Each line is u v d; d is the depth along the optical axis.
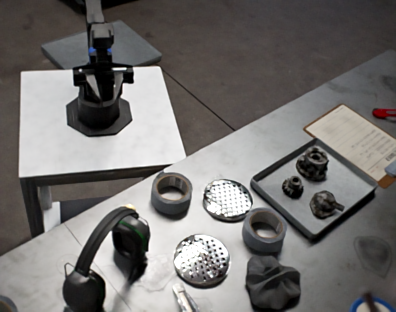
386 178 1.470
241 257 1.215
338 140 1.561
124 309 1.082
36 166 1.381
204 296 1.128
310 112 1.651
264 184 1.390
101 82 1.221
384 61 1.934
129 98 1.638
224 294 1.138
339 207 1.328
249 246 1.239
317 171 1.401
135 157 1.453
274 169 1.436
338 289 1.185
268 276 1.150
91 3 1.393
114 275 1.137
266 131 1.555
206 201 1.309
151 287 1.127
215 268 1.181
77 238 1.194
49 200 2.115
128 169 1.428
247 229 1.221
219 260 1.198
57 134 1.479
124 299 1.099
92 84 1.161
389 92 1.790
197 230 1.255
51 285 1.100
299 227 1.288
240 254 1.220
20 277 1.104
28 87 1.613
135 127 1.543
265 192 1.339
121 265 1.157
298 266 1.217
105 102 1.485
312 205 1.345
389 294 1.193
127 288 1.118
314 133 1.570
